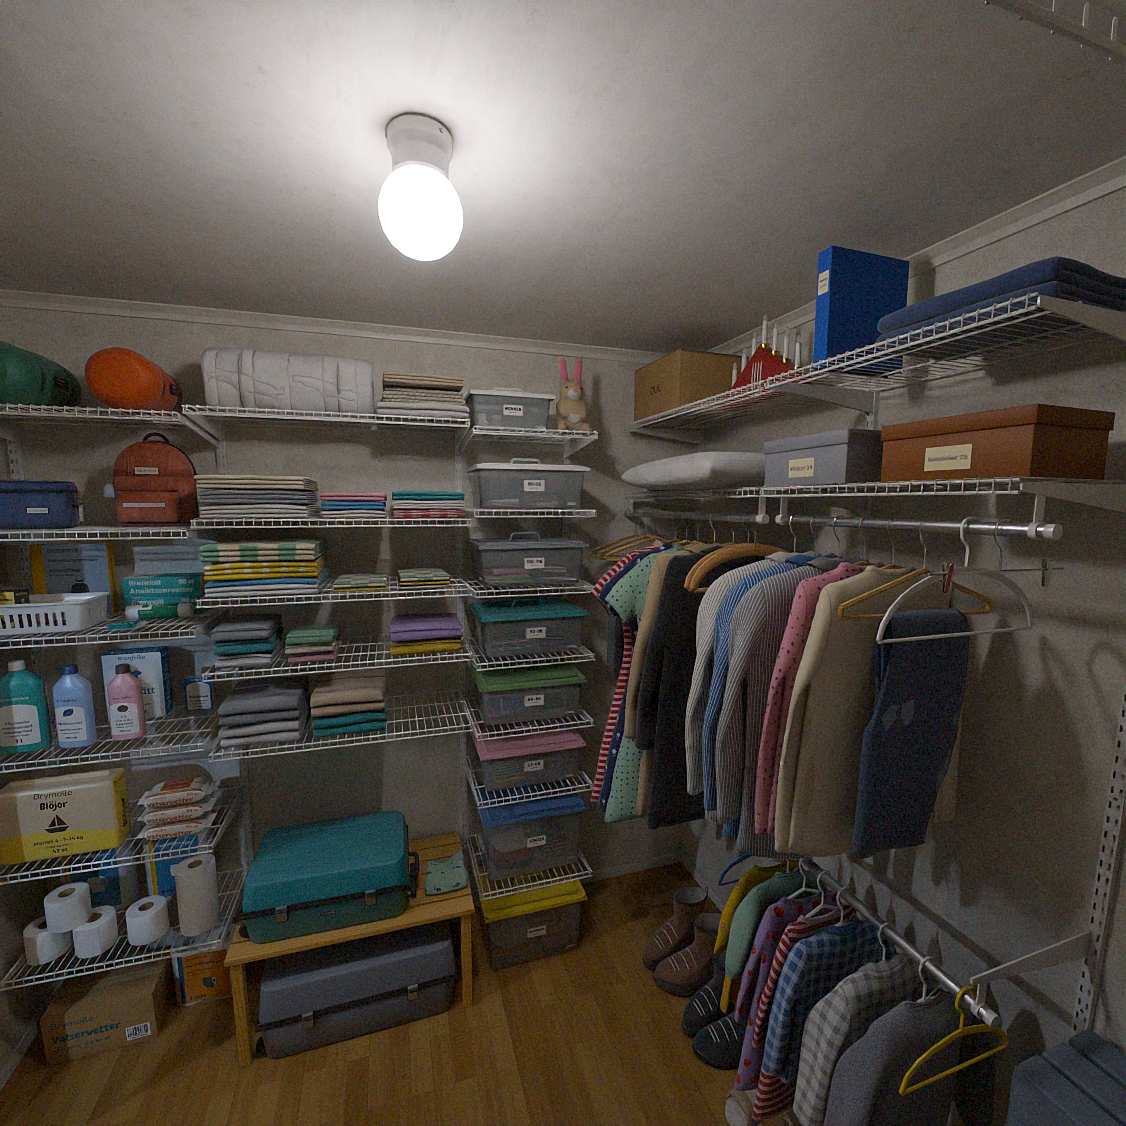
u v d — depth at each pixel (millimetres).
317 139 969
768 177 1076
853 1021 1155
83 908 1656
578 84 839
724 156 1013
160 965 1883
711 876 2483
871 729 1080
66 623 1542
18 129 931
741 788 1304
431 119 913
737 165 1039
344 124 930
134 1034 1767
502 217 1239
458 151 1004
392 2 698
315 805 2157
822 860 1823
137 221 1251
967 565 1005
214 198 1158
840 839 1182
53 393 1554
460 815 2352
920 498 1447
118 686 1630
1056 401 1139
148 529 1632
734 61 791
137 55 778
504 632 2172
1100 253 1056
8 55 772
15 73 806
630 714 1703
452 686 2275
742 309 1816
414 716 2240
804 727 1123
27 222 1248
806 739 1126
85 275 1550
